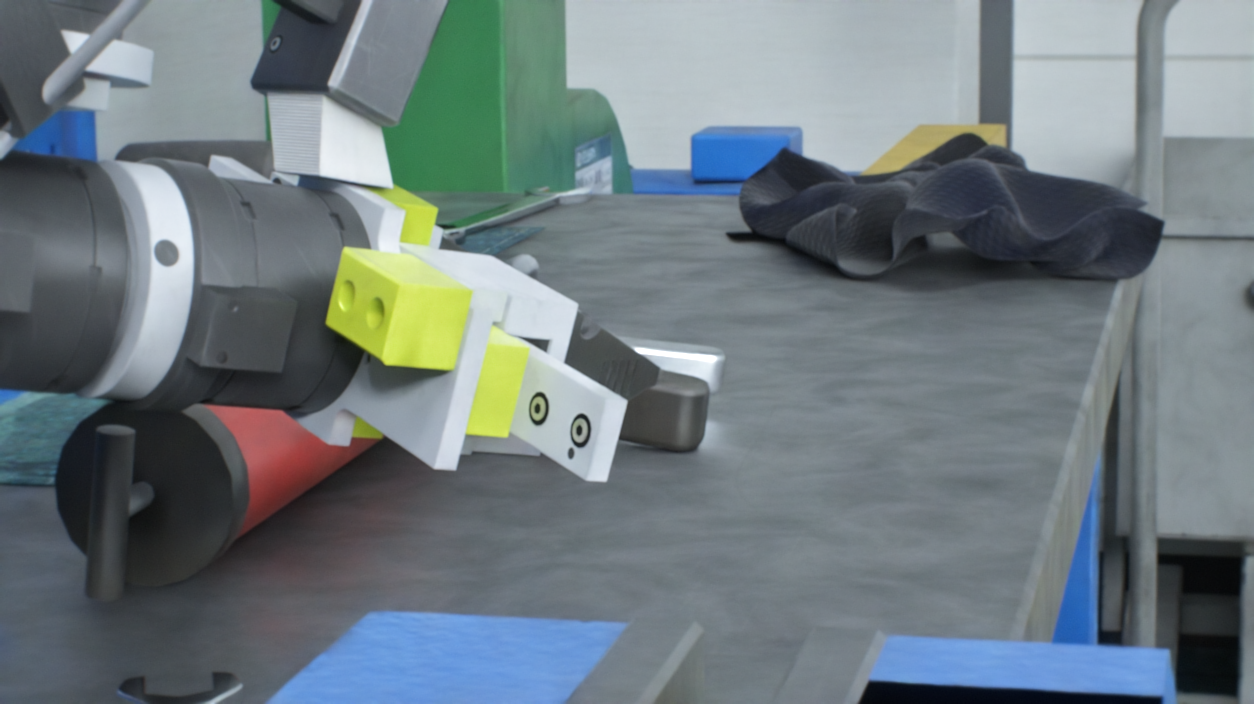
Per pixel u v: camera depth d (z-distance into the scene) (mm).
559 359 696
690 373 1132
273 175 758
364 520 955
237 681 748
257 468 886
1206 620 3304
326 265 685
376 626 323
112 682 770
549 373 665
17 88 610
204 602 852
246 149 1646
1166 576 3421
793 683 295
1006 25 2614
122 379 665
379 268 655
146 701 732
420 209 707
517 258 1309
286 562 899
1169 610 3269
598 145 2240
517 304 683
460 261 708
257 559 904
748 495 984
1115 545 3312
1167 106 3687
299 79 701
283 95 710
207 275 662
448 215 1764
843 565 885
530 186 2033
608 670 301
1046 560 909
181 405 681
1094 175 3724
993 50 2620
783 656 786
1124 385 2915
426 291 650
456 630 321
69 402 1166
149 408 681
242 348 663
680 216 1743
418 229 709
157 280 656
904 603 840
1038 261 1467
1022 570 876
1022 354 1251
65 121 1913
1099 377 1227
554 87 2095
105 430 833
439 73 1967
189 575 868
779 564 888
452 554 906
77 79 624
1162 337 2897
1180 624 3313
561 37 2112
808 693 291
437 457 665
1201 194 3591
